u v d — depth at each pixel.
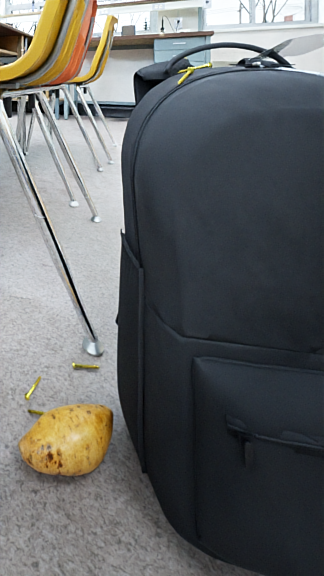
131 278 0.334
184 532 0.267
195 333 0.275
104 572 0.261
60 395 0.409
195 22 3.292
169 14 3.403
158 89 0.368
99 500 0.306
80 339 0.498
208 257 0.278
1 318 0.541
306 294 0.263
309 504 0.230
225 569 0.264
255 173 0.275
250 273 0.270
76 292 0.486
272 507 0.233
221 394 0.252
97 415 0.344
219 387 0.255
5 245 0.782
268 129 0.277
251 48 0.381
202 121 0.290
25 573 0.261
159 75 0.408
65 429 0.328
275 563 0.231
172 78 0.373
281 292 0.265
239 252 0.272
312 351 0.260
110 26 1.724
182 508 0.267
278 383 0.251
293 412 0.239
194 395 0.268
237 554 0.239
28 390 0.415
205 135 0.285
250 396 0.247
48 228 0.499
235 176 0.278
